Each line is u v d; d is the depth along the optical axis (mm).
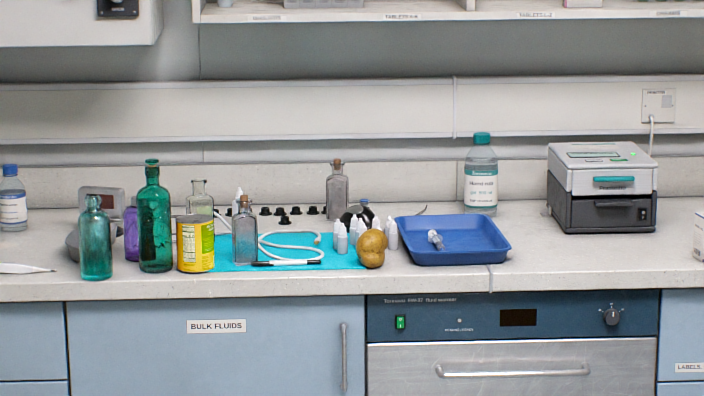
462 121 3331
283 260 2880
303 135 3322
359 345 2884
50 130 3289
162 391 2888
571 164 3070
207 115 3298
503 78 3313
